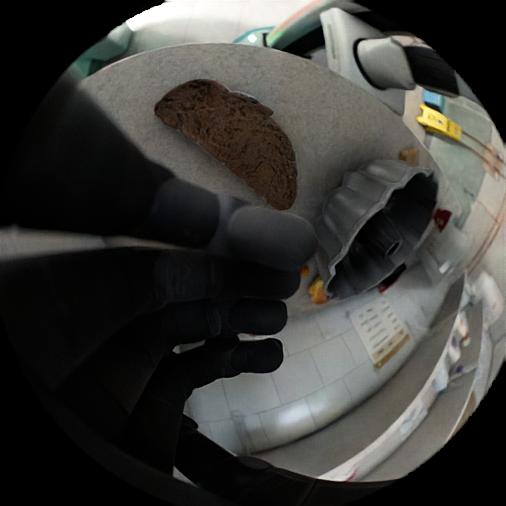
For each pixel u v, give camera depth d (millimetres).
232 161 133
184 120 92
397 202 234
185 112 88
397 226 257
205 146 115
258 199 186
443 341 243
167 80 66
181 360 60
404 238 243
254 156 136
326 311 575
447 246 406
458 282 585
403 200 220
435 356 217
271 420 283
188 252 57
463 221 789
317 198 208
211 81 72
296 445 199
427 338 394
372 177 129
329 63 172
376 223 195
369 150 167
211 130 107
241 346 73
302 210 216
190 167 135
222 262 63
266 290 60
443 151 784
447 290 697
